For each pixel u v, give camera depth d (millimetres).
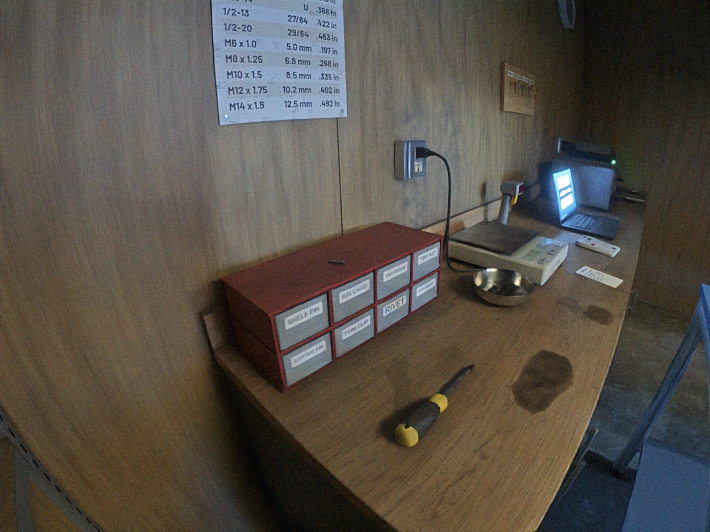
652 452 923
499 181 1387
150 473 605
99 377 498
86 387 482
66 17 318
